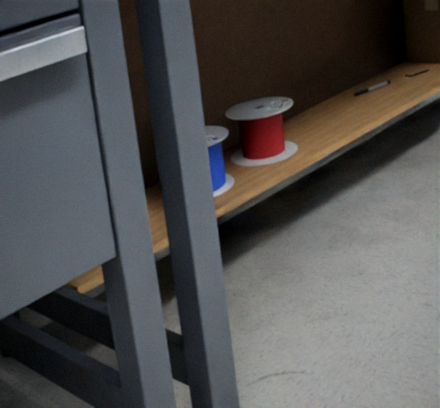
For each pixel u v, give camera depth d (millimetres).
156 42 954
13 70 780
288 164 1761
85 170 884
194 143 992
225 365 1069
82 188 883
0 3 790
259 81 2178
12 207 822
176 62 959
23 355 1244
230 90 2102
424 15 2374
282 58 2237
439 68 2326
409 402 1205
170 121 972
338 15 2401
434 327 1387
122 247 926
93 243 901
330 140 1867
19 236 831
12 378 1492
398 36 2643
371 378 1284
